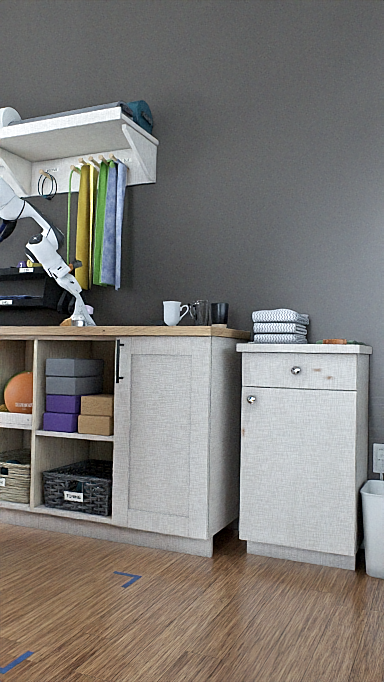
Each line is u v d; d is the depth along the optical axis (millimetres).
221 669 1412
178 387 2195
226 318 2387
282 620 1680
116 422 2289
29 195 3042
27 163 3009
